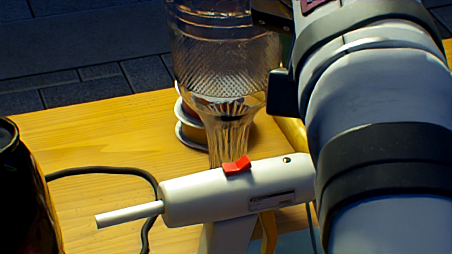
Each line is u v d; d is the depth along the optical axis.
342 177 0.360
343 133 0.366
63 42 3.030
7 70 2.911
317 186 0.385
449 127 0.371
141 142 1.211
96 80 2.867
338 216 0.360
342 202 0.357
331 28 0.407
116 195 1.134
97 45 3.015
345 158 0.362
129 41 3.032
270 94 0.586
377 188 0.351
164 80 2.861
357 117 0.367
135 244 1.070
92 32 3.075
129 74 2.888
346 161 0.361
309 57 0.408
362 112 0.367
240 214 0.909
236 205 0.900
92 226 1.093
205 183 0.896
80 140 1.216
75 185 1.148
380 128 0.362
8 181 0.784
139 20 3.130
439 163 0.357
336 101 0.373
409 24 0.398
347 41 0.390
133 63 2.934
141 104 1.274
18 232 0.796
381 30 0.390
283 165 0.913
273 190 0.906
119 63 2.945
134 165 1.176
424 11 0.411
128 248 1.065
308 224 1.092
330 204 0.362
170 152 1.195
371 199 0.352
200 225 1.092
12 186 0.786
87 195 1.134
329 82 0.378
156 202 0.901
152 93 1.294
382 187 0.351
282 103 0.586
